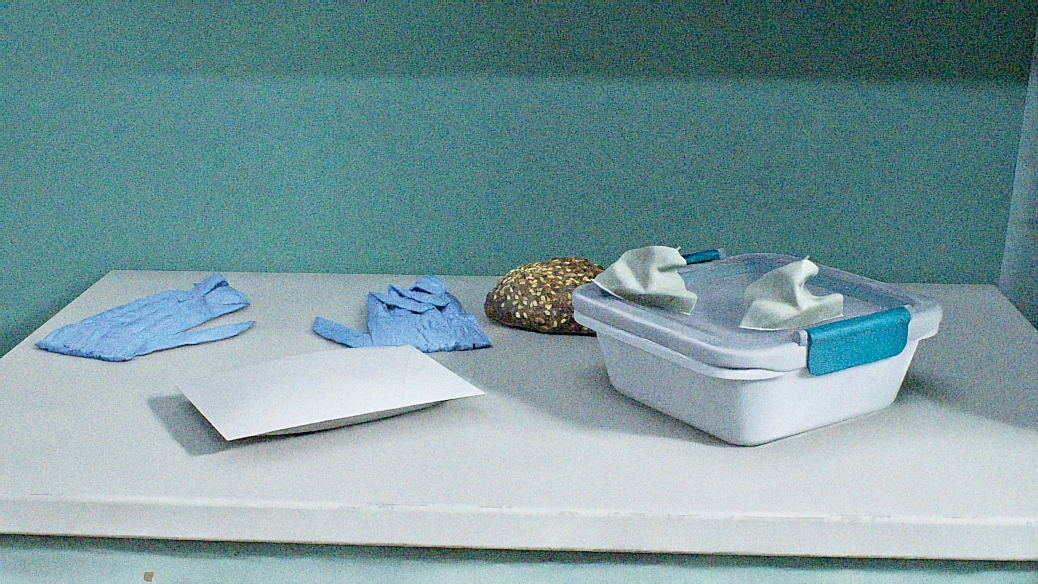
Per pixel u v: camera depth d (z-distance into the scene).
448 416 0.882
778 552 0.752
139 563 0.790
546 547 0.759
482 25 1.143
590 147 1.166
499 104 1.160
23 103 1.181
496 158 1.172
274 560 0.785
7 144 1.191
